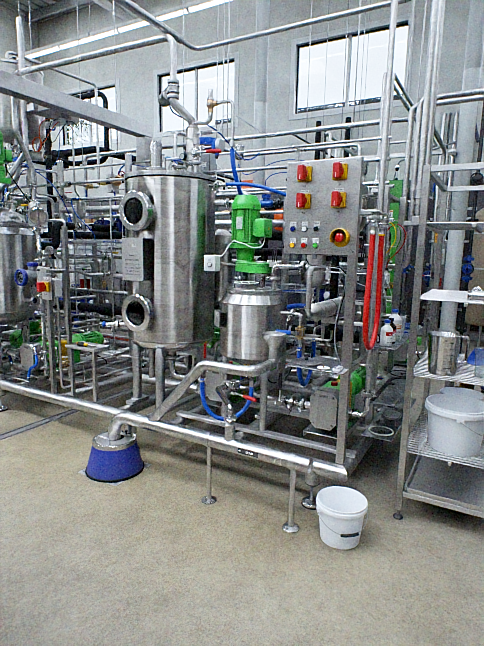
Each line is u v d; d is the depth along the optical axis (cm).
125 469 254.6
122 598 168.4
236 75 822.4
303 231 211.4
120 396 396.4
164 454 286.6
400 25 689.6
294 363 224.3
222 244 310.2
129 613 161.5
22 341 412.9
